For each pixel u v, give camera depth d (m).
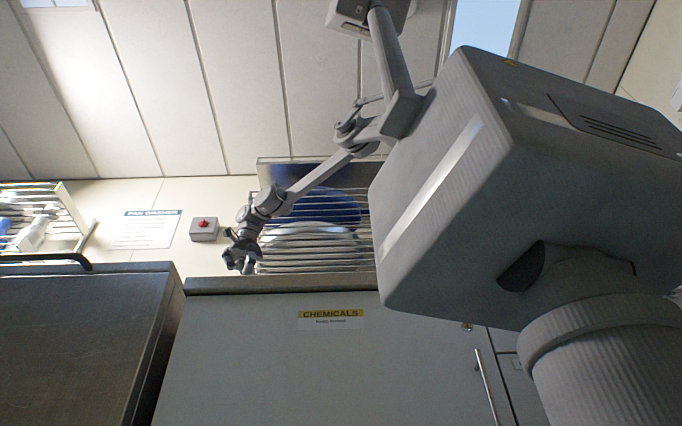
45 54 1.806
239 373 0.869
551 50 1.850
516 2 1.709
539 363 0.495
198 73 1.881
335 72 1.893
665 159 0.569
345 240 1.533
